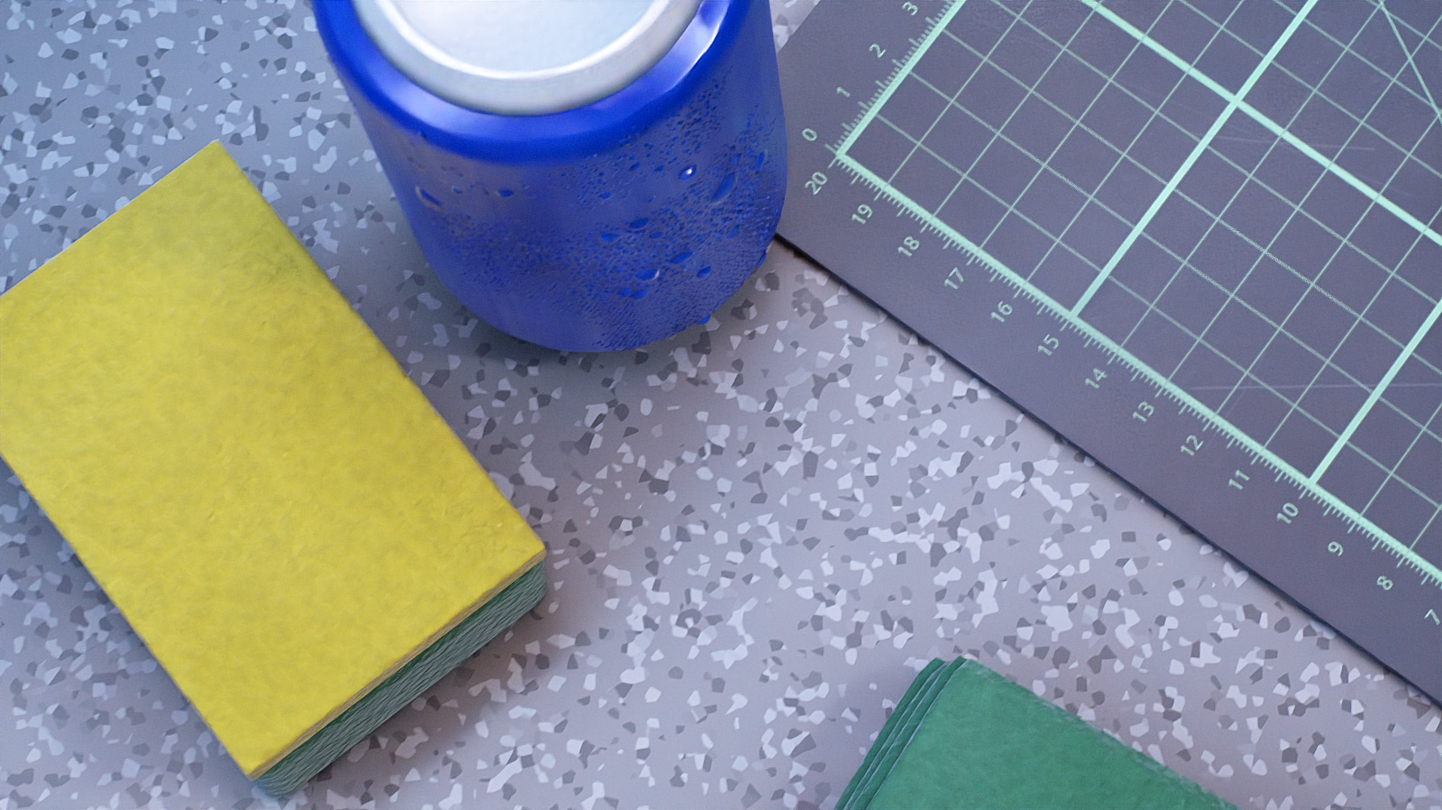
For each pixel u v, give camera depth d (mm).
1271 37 620
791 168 614
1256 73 618
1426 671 588
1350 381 602
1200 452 599
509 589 571
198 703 556
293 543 563
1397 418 600
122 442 568
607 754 589
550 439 604
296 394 570
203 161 581
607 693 591
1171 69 619
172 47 624
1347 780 586
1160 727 589
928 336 605
